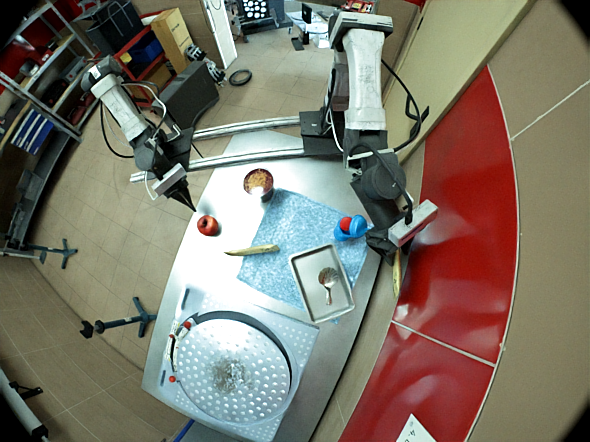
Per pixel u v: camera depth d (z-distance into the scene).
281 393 0.471
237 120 1.805
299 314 0.575
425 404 0.198
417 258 0.413
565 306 0.088
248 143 0.710
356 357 0.511
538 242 0.135
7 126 0.905
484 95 0.263
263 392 0.471
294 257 0.588
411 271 0.420
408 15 0.946
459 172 0.330
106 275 1.445
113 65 0.318
